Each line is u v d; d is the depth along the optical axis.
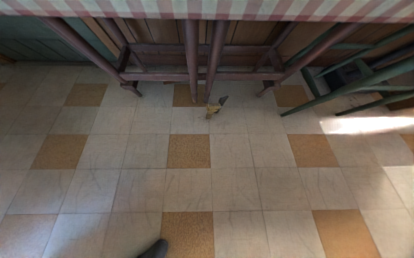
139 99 0.506
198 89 0.533
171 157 0.412
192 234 0.330
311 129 0.465
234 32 0.421
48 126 0.449
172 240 0.324
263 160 0.414
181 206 0.355
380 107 0.513
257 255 0.315
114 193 0.366
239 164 0.407
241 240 0.327
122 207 0.352
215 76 0.307
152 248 0.303
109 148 0.420
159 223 0.338
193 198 0.364
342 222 0.347
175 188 0.374
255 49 0.428
